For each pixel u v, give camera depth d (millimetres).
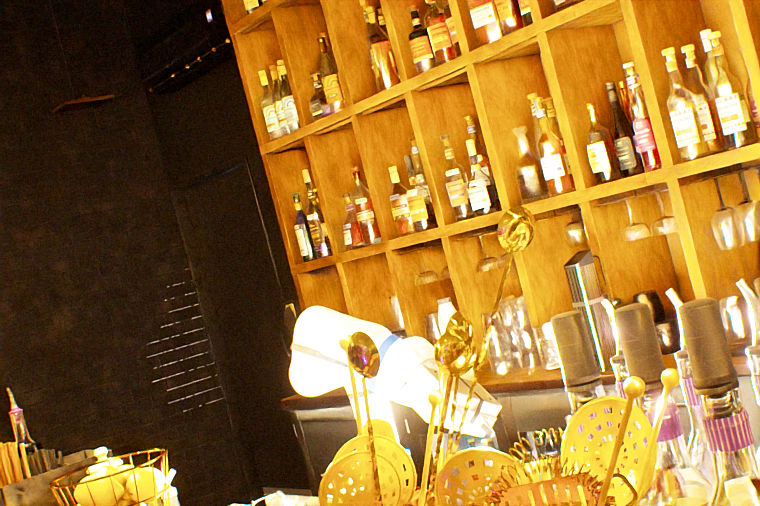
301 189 4790
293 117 4536
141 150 6183
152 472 1754
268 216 5502
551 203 3463
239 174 5764
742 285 799
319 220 4569
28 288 5688
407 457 805
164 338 6111
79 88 6012
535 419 3448
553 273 3699
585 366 834
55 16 5981
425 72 3795
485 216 3714
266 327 5883
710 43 3170
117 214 6043
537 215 3692
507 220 821
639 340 768
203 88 5735
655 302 3243
